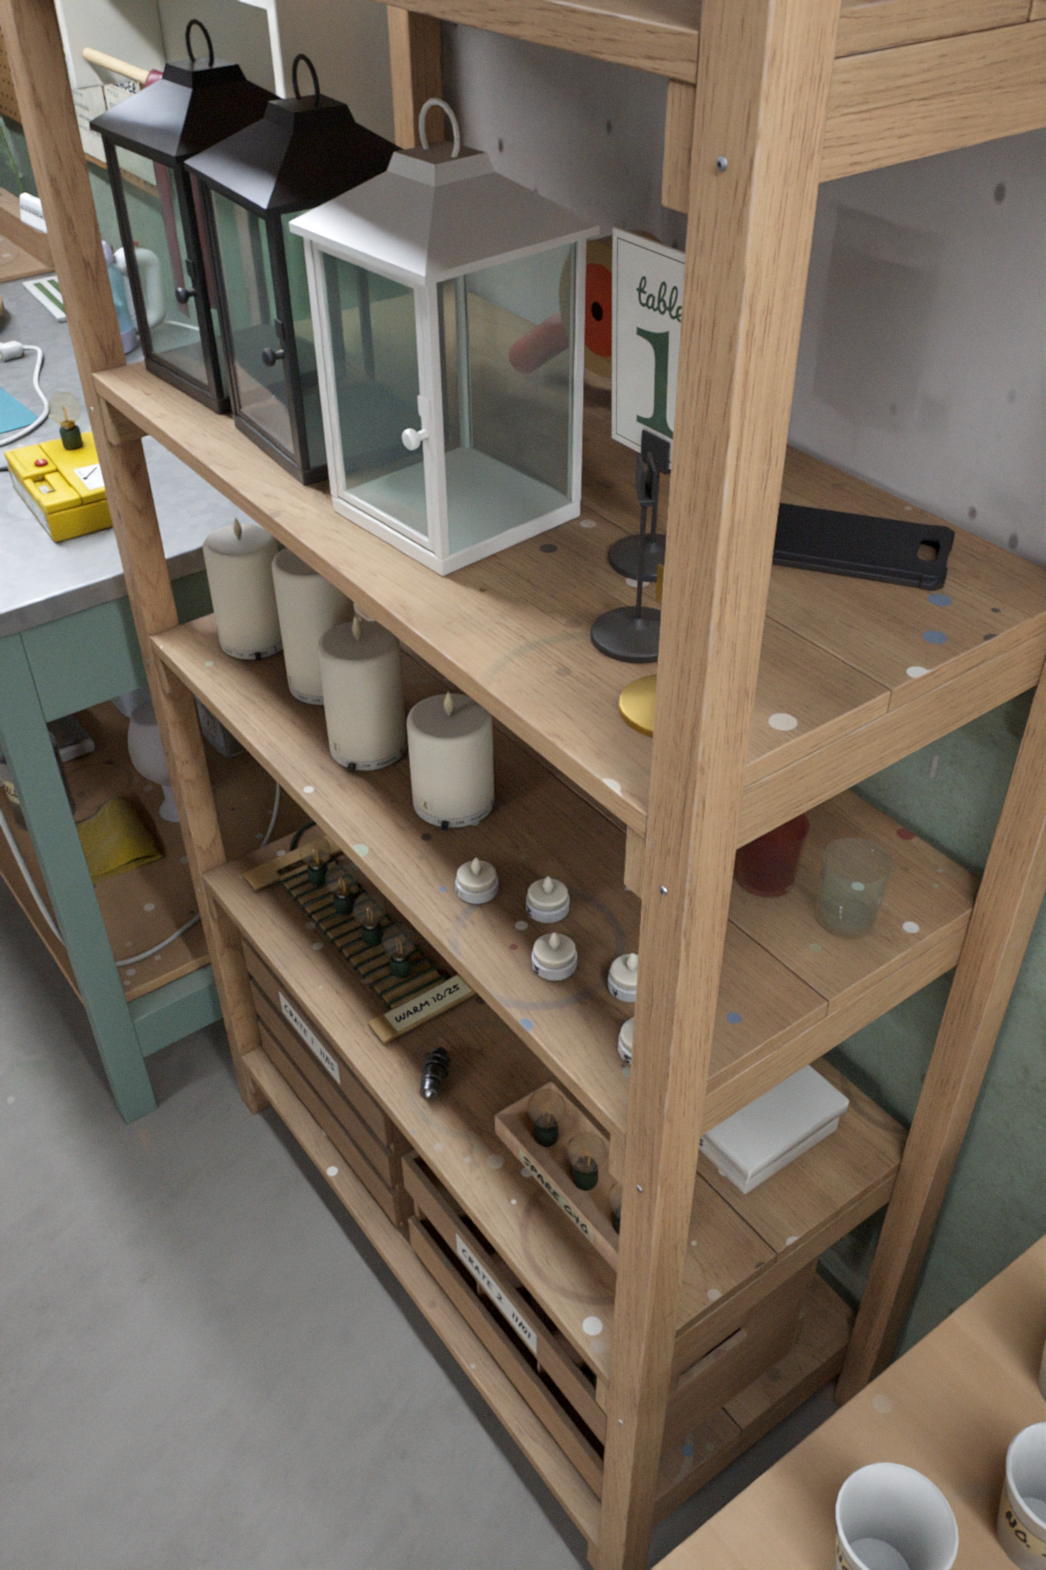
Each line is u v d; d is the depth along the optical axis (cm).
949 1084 124.4
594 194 125.3
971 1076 123.4
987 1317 110.1
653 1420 119.2
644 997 85.3
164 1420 166.0
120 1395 168.6
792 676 87.7
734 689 68.9
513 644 91.0
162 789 228.0
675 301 86.0
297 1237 185.7
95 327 126.7
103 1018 186.5
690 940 79.4
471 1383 169.3
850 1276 162.4
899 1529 94.9
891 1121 139.7
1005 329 95.2
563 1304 124.1
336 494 104.7
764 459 61.0
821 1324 160.3
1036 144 88.1
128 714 242.8
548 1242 129.1
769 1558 96.0
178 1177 193.4
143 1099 199.8
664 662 69.5
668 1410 142.0
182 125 107.6
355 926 161.3
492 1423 165.4
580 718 84.3
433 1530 155.8
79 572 150.5
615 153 120.8
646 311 88.7
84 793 227.4
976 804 115.3
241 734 133.7
